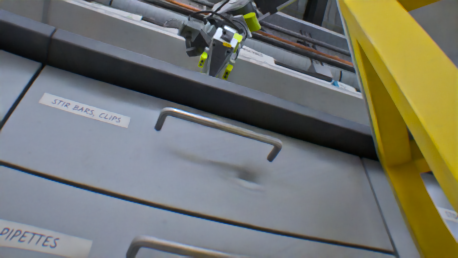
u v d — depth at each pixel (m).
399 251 0.408
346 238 0.397
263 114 0.500
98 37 1.347
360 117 1.558
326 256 0.368
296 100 1.508
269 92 1.486
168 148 0.411
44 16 1.293
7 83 0.397
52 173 0.332
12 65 0.421
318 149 0.511
